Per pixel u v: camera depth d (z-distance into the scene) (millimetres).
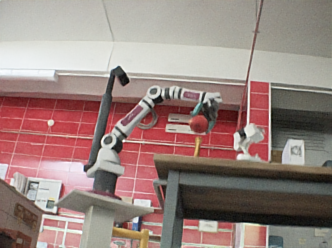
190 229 5154
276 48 4469
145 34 4442
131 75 4461
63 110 5917
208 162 1311
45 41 4627
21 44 4619
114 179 1627
